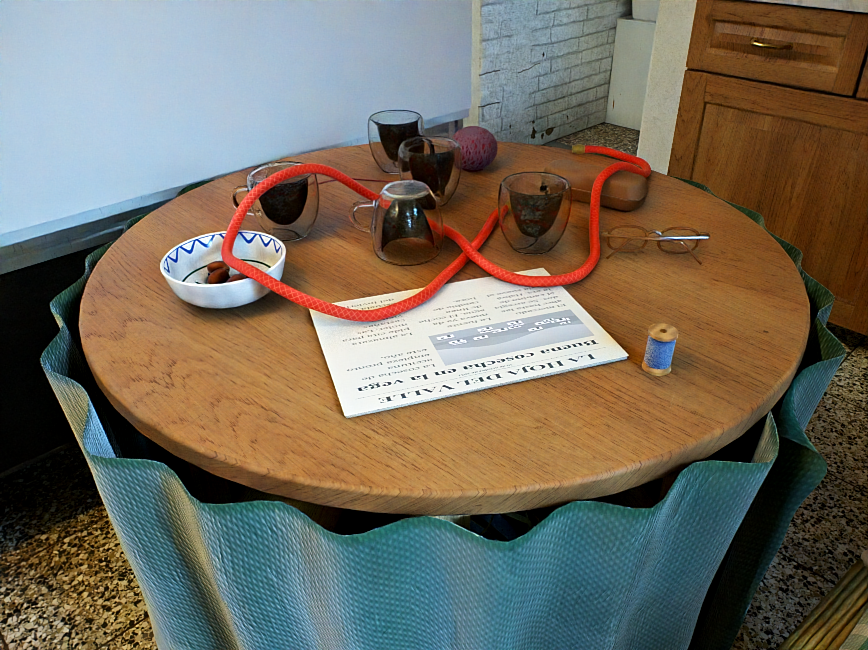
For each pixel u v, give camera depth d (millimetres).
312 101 1381
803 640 777
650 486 1397
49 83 1061
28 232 1132
